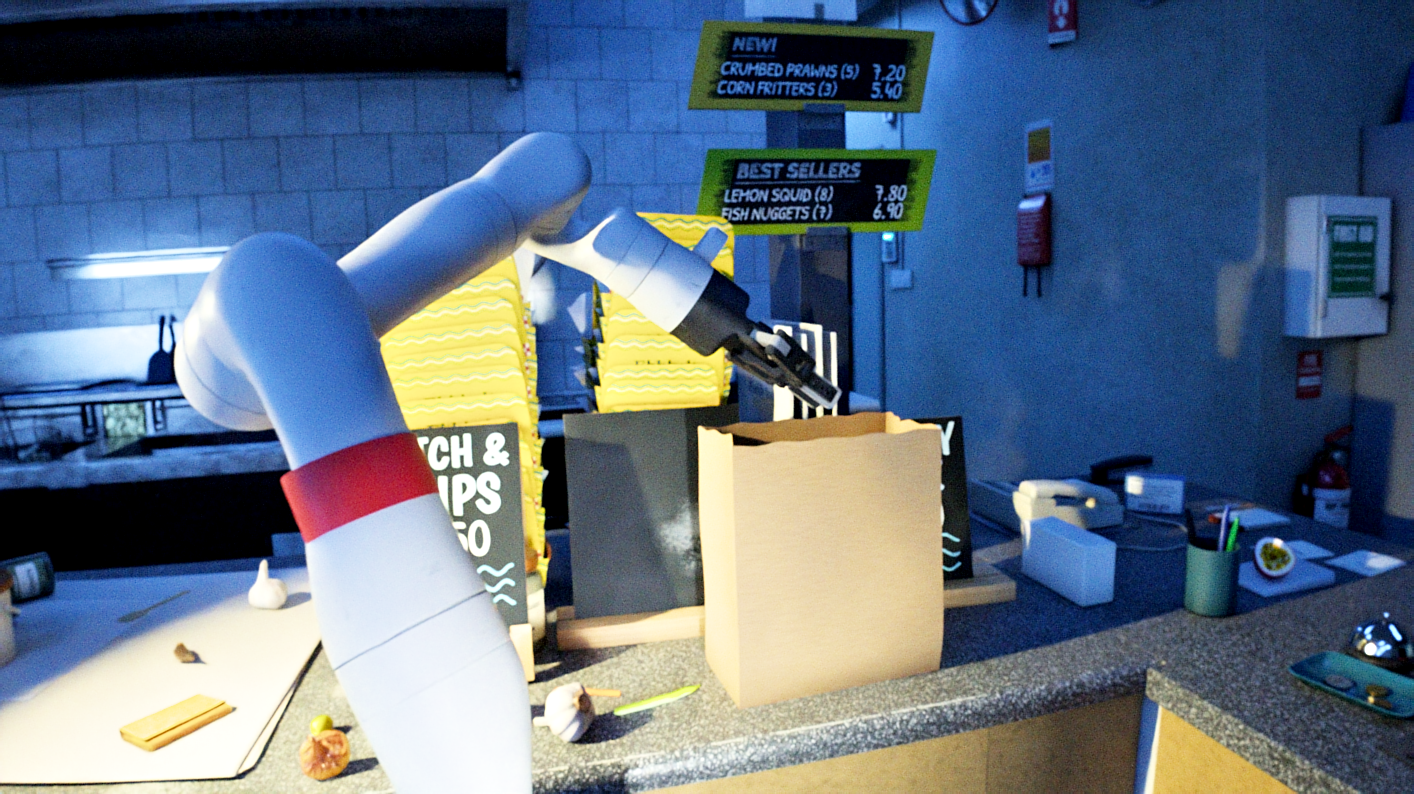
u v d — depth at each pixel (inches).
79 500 90.22
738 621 36.19
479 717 16.30
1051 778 39.21
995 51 153.10
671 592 45.28
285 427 16.77
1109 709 39.55
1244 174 101.32
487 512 40.64
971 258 166.81
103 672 39.75
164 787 30.57
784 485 35.96
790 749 34.30
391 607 16.38
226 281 17.11
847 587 37.56
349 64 118.35
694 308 29.30
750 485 35.50
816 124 59.15
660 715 36.30
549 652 42.88
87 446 101.11
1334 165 100.81
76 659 41.10
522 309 46.05
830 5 58.40
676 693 37.66
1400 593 43.71
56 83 106.37
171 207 114.96
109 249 113.48
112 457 96.52
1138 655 39.53
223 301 16.97
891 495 37.55
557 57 125.51
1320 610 42.67
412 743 15.97
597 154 128.65
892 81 59.68
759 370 31.89
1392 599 43.04
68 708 35.86
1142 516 60.69
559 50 125.46
